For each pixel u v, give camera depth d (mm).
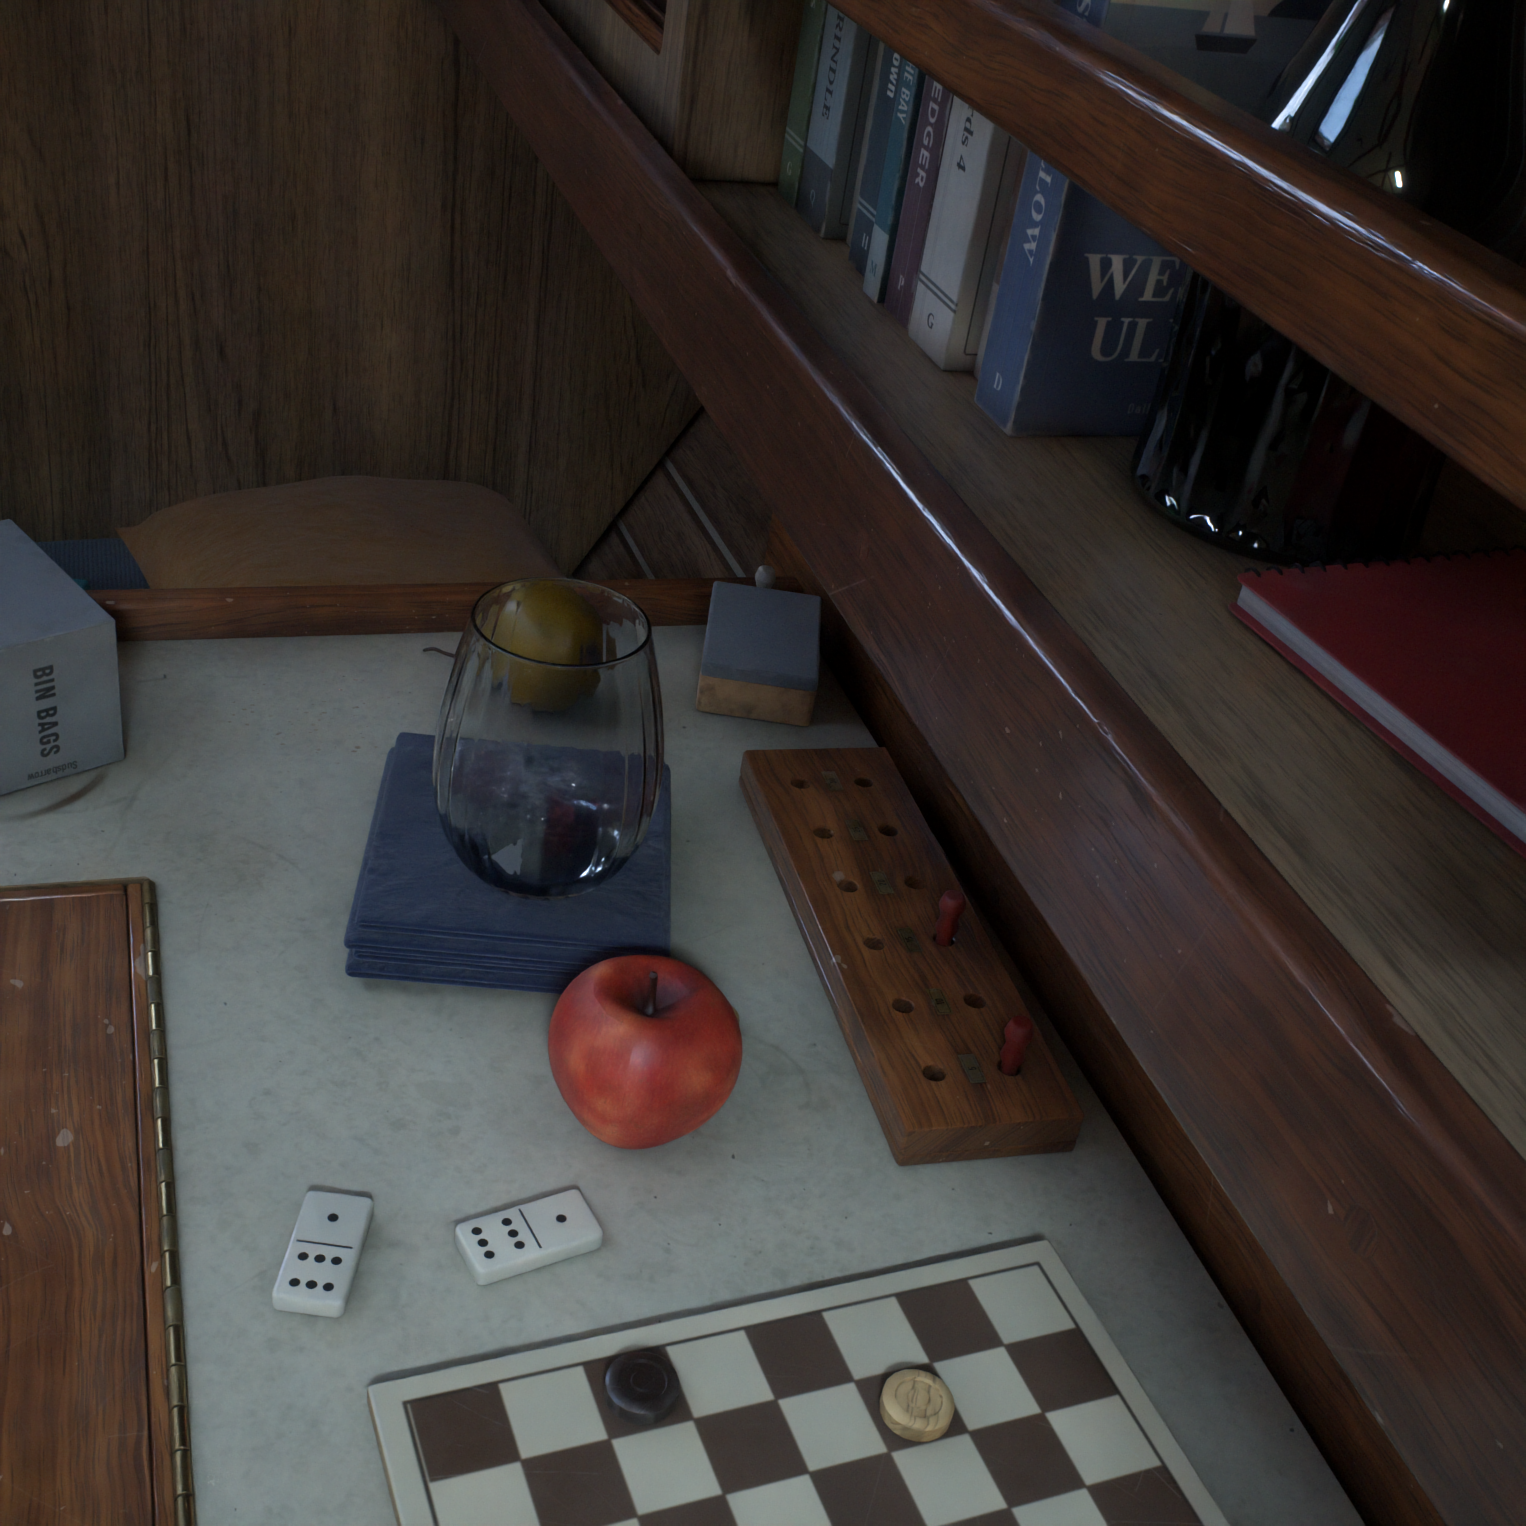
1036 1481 582
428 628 983
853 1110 722
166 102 1339
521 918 746
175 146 1358
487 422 1556
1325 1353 625
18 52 1293
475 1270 623
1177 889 393
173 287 1416
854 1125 715
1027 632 455
